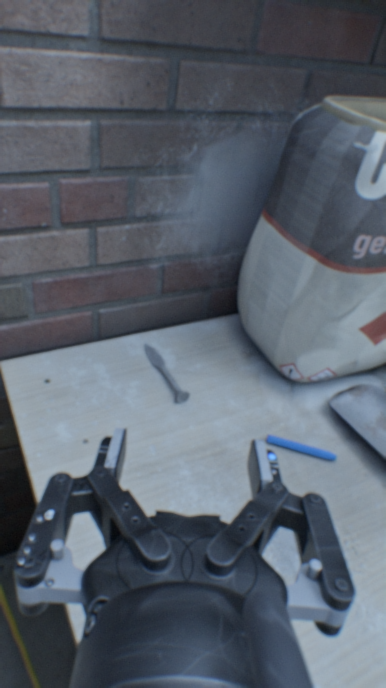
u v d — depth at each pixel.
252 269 0.723
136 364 0.750
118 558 0.183
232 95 0.636
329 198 0.557
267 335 0.728
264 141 0.710
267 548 0.530
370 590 0.507
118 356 0.760
